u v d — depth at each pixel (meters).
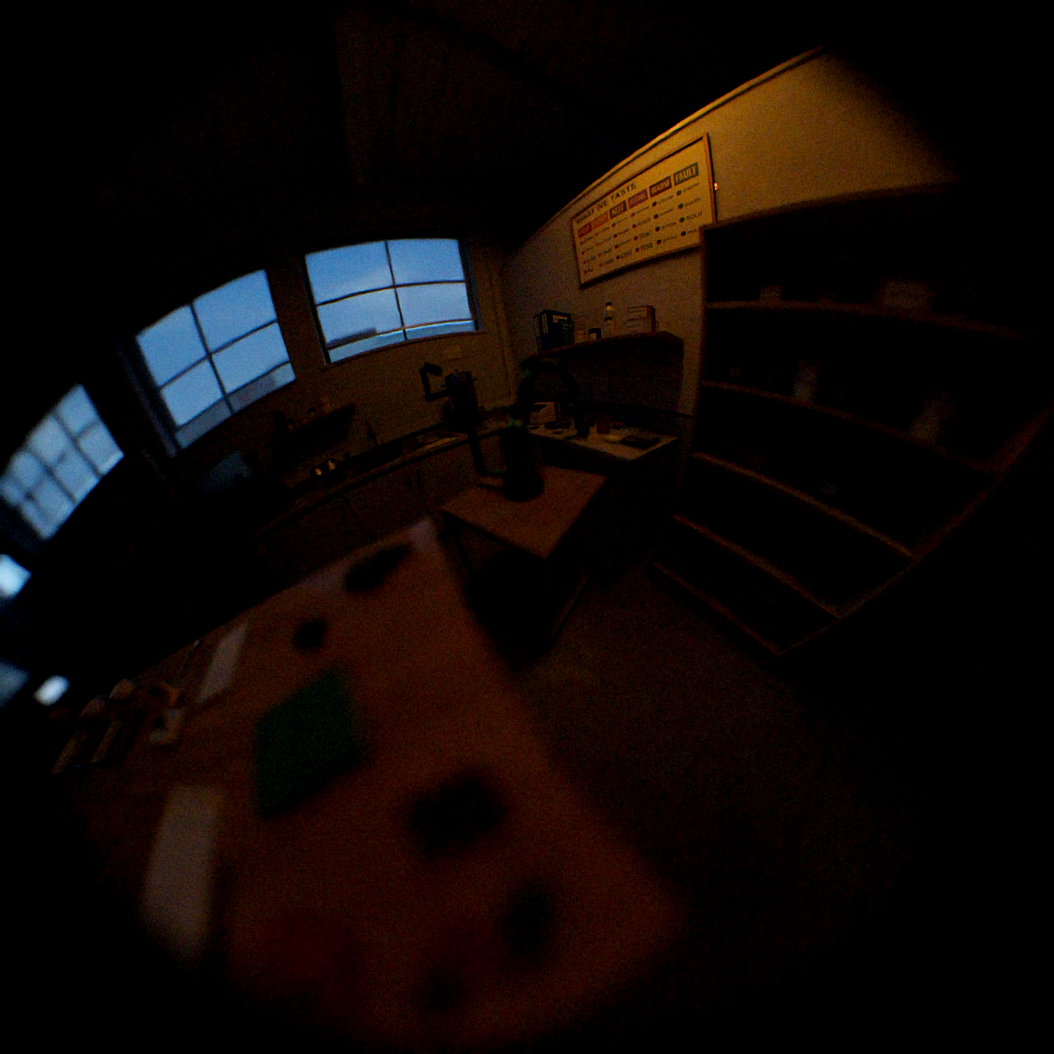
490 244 1.064
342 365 1.138
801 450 0.365
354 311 0.976
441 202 0.617
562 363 1.429
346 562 0.442
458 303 1.383
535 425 1.458
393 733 0.153
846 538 0.276
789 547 0.537
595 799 0.365
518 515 0.709
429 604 0.322
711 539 0.739
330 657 0.232
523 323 1.498
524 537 0.612
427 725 0.167
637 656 0.854
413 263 0.957
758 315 0.251
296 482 1.283
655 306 0.646
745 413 0.570
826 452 0.303
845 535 0.280
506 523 0.682
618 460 0.796
